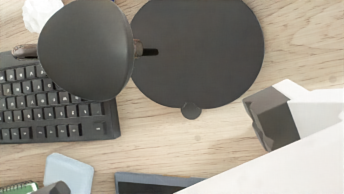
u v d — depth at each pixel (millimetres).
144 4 370
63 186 100
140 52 150
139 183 408
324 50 325
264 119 82
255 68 336
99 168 438
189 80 362
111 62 142
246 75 340
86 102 412
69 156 453
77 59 148
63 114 419
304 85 335
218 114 371
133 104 408
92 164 441
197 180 381
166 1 360
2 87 456
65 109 419
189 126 385
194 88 361
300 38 331
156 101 380
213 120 374
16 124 456
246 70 339
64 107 418
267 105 83
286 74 340
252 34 333
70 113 415
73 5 151
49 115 427
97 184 442
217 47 347
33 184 458
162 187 397
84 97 157
